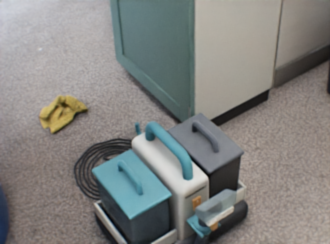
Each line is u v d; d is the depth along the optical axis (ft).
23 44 6.771
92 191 4.999
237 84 5.337
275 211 4.795
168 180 3.955
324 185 4.995
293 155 5.278
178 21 4.518
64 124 5.600
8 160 5.299
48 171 5.185
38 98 5.976
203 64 4.820
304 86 6.036
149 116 5.716
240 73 5.255
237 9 4.640
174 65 5.013
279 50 5.665
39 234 4.653
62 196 4.961
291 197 4.904
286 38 5.610
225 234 4.632
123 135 5.520
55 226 4.716
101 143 5.429
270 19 5.020
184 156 3.815
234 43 4.909
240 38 4.918
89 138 5.499
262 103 5.834
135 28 5.368
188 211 4.061
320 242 4.541
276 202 4.868
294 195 4.920
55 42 6.768
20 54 6.611
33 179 5.114
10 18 7.268
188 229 4.239
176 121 5.653
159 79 5.440
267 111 5.741
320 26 5.882
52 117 5.598
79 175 5.119
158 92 5.552
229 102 5.442
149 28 5.100
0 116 5.778
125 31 5.614
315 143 5.390
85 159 5.291
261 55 5.290
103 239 4.615
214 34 4.659
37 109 5.841
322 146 5.358
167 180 3.962
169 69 5.141
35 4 7.512
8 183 5.081
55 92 6.041
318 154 5.281
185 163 3.818
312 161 5.216
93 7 7.364
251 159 5.251
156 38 5.072
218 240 4.590
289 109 5.760
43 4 7.498
